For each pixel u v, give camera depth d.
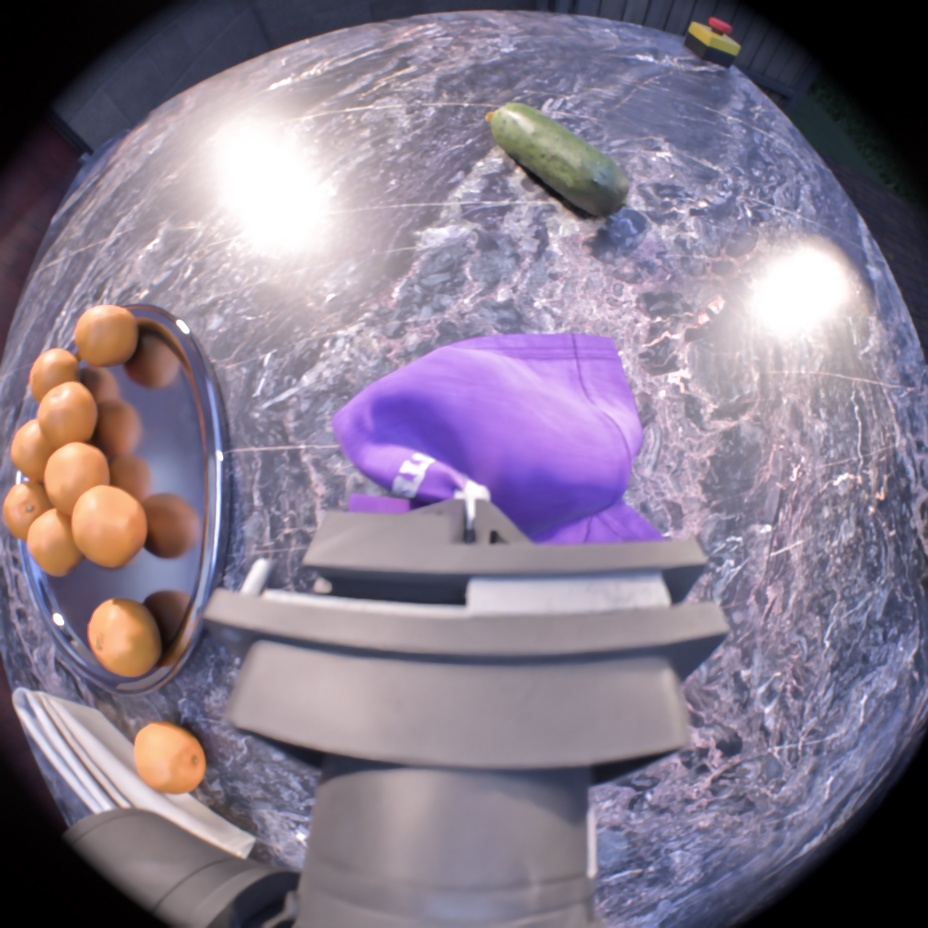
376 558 0.071
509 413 0.142
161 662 0.189
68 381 0.212
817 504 0.190
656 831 0.163
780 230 0.221
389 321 0.222
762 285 0.214
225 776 0.185
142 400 0.227
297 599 0.072
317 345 0.222
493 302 0.220
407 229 0.232
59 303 0.260
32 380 0.187
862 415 0.195
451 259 0.226
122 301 0.246
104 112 0.349
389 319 0.222
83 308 0.252
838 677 0.168
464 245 0.227
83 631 0.204
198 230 0.249
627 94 0.253
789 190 0.229
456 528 0.091
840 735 0.156
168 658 0.189
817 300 0.210
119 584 0.208
